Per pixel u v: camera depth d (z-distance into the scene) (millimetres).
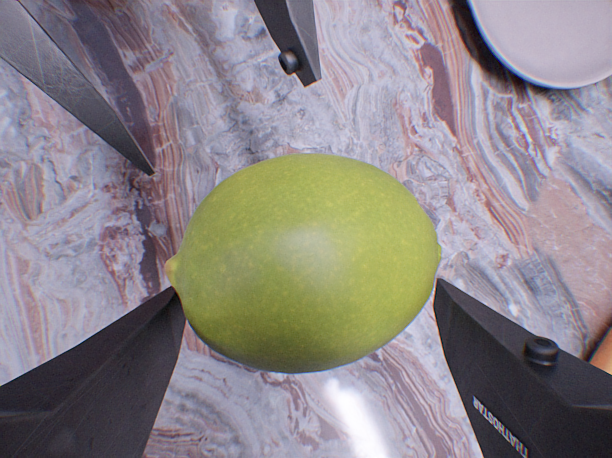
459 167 254
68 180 236
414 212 104
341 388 227
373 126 255
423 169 252
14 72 245
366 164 112
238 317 93
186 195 239
